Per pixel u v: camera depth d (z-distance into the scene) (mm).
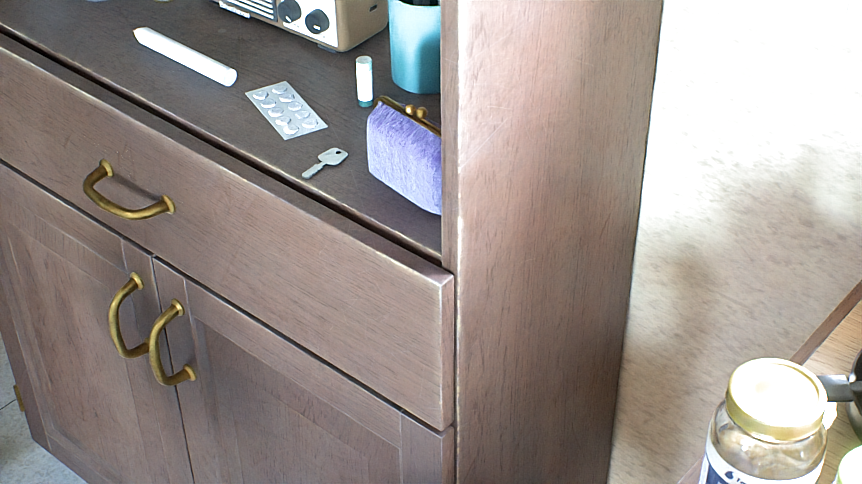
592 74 1064
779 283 1194
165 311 1333
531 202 1072
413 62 1212
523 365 1190
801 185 1122
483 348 1112
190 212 1226
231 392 1362
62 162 1358
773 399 819
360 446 1236
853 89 1041
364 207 1091
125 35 1330
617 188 1193
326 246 1096
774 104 1099
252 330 1260
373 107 1105
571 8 994
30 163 1413
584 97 1070
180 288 1319
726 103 1132
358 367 1160
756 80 1099
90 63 1286
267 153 1156
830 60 1042
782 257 1176
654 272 1296
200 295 1297
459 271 1024
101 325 1505
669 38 1139
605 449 1452
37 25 1349
